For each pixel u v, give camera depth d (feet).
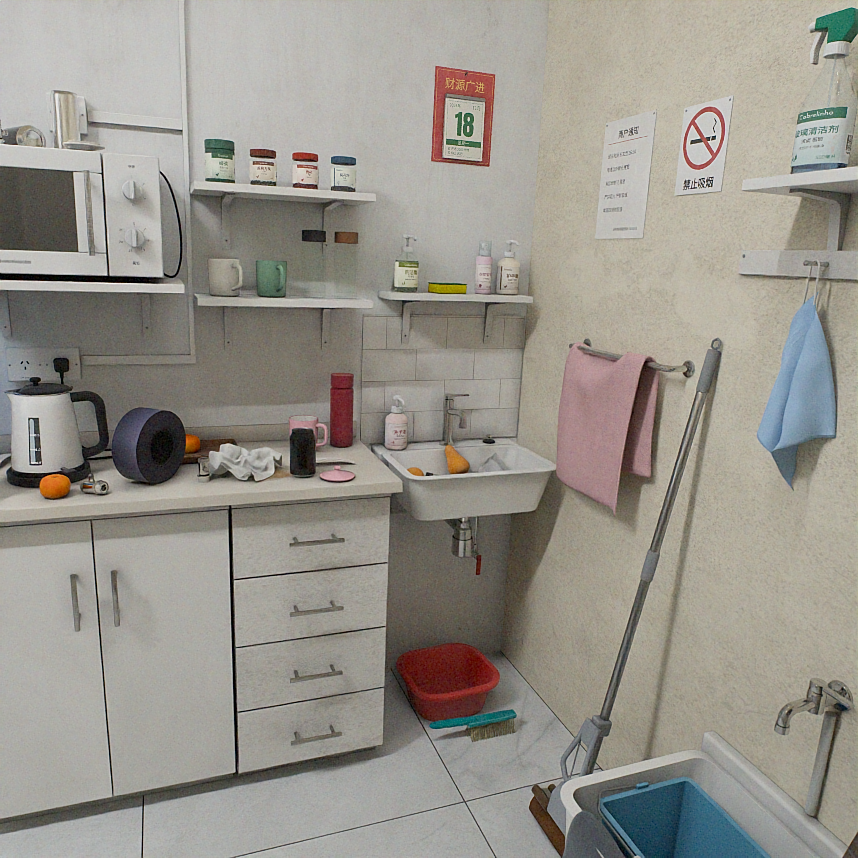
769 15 4.435
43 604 5.189
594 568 6.583
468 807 6.078
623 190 5.909
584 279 6.527
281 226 6.517
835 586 4.180
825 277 4.109
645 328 5.734
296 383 6.916
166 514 5.348
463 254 7.195
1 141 4.794
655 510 5.716
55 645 5.290
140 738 5.701
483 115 6.874
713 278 5.001
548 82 6.959
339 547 5.909
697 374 5.196
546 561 7.424
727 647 5.028
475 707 7.276
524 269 7.470
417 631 8.087
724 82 4.815
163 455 5.613
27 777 5.455
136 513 5.257
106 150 5.885
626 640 5.309
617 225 6.008
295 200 6.354
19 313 5.949
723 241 4.895
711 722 5.211
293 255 6.616
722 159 4.858
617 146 5.957
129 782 5.759
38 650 5.255
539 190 7.220
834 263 4.048
